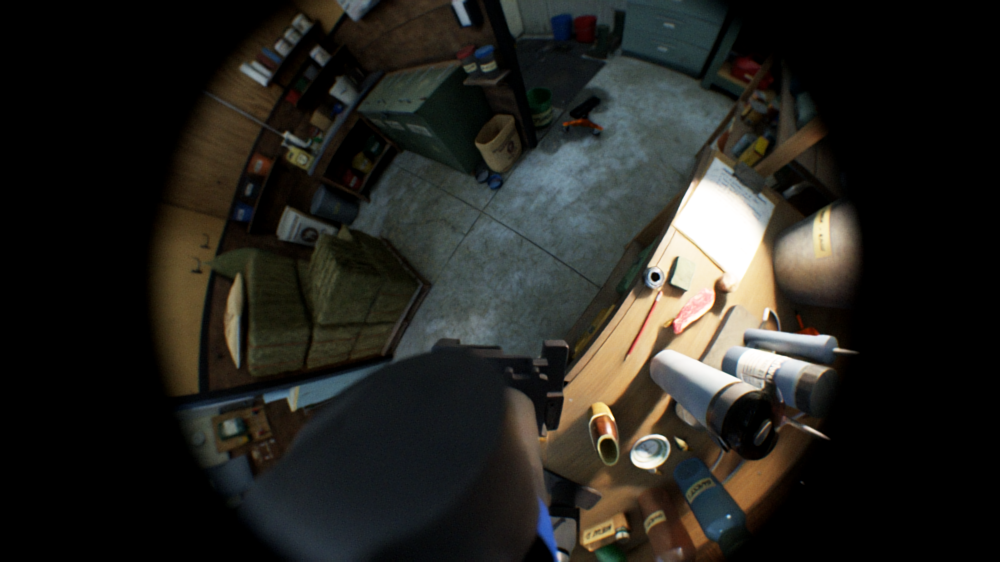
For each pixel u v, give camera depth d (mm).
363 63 1182
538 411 129
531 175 1422
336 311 948
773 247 237
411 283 1402
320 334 907
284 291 850
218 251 823
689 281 309
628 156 1176
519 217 1411
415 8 518
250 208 1184
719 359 256
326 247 945
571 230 1272
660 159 1088
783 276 211
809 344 106
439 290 1571
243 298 613
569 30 1365
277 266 933
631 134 1177
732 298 277
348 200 2075
